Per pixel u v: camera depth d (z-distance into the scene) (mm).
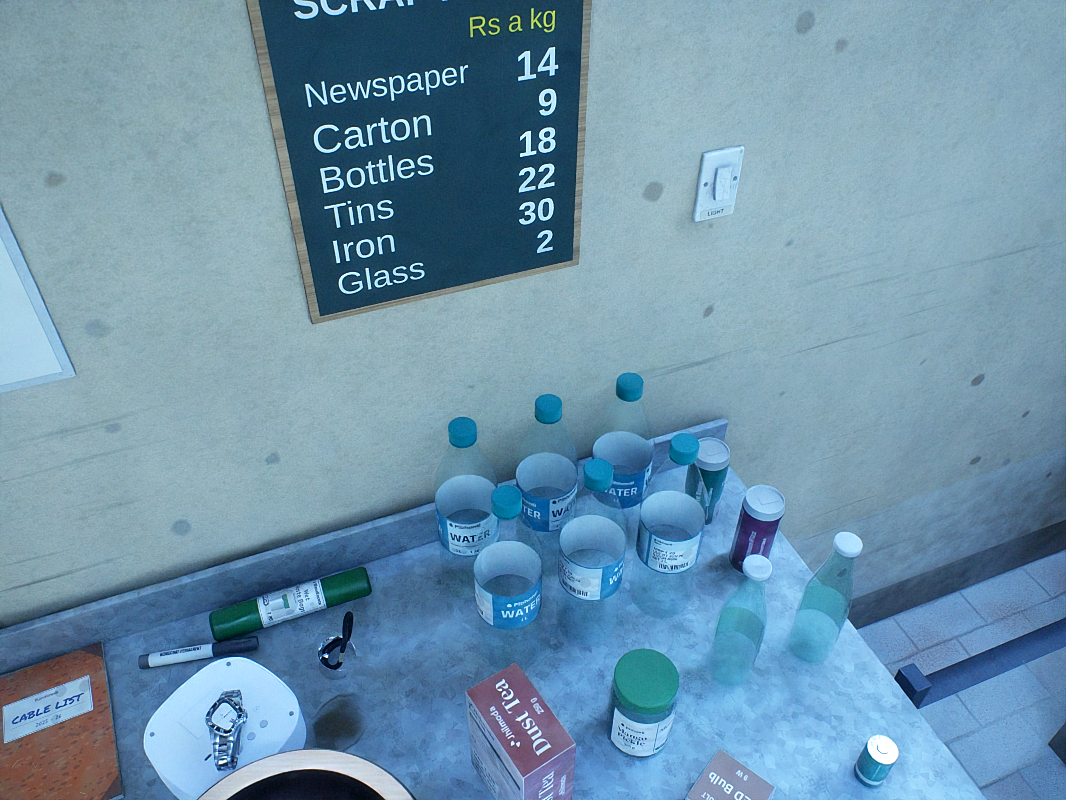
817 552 1776
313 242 906
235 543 1147
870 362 1428
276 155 842
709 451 1189
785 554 1226
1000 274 1409
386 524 1176
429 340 1055
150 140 790
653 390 1268
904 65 1063
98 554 1072
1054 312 1541
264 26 758
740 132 1034
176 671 1089
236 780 890
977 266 1373
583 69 898
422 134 876
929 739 1029
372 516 1213
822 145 1095
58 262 829
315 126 830
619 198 1028
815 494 1628
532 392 1178
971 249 1340
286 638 1124
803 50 994
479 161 919
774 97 1020
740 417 1389
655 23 905
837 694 1071
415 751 1015
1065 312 1555
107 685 1067
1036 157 1262
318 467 1118
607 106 945
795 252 1198
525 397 1179
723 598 1172
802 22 970
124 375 930
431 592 1177
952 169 1211
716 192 1056
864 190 1173
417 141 878
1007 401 1678
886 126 1115
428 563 1212
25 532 1010
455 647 1116
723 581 1192
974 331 1484
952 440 1693
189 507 1079
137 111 771
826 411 1469
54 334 868
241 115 807
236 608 1112
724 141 1033
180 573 1144
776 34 968
